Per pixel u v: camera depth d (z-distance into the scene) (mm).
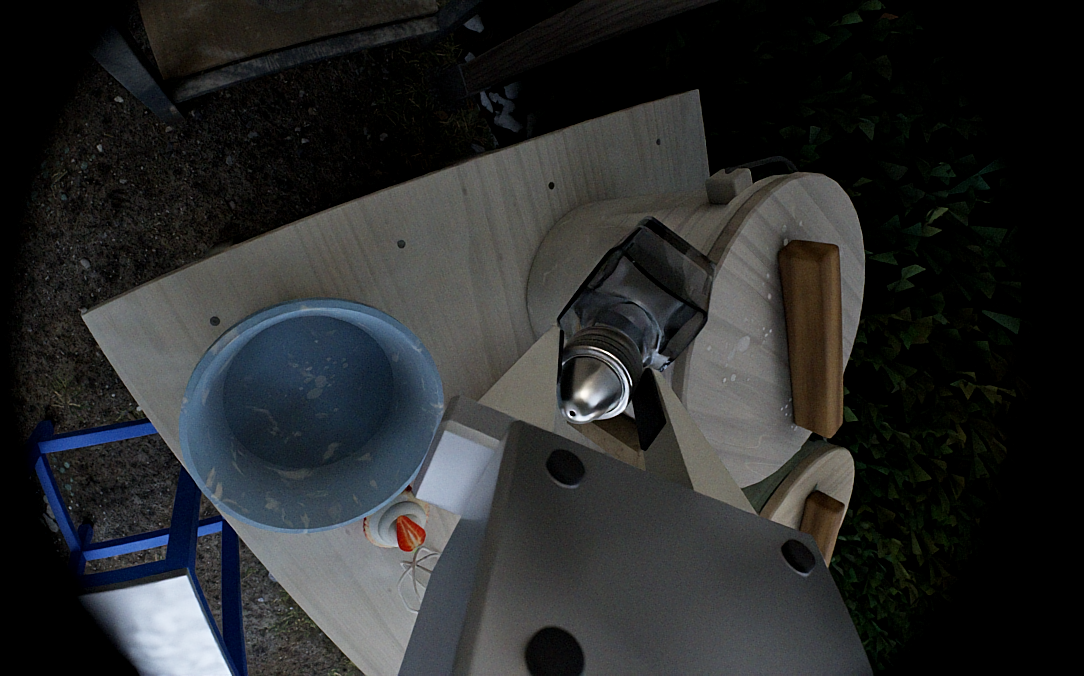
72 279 823
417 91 1101
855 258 385
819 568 72
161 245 903
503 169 457
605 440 524
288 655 1296
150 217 879
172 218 902
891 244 628
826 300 298
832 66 761
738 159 778
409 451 405
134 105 808
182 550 534
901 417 723
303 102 979
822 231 341
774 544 73
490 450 87
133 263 882
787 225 312
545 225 500
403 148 1121
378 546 492
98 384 893
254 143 950
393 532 425
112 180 823
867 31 524
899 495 760
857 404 799
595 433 538
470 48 1138
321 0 772
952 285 607
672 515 70
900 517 820
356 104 1038
